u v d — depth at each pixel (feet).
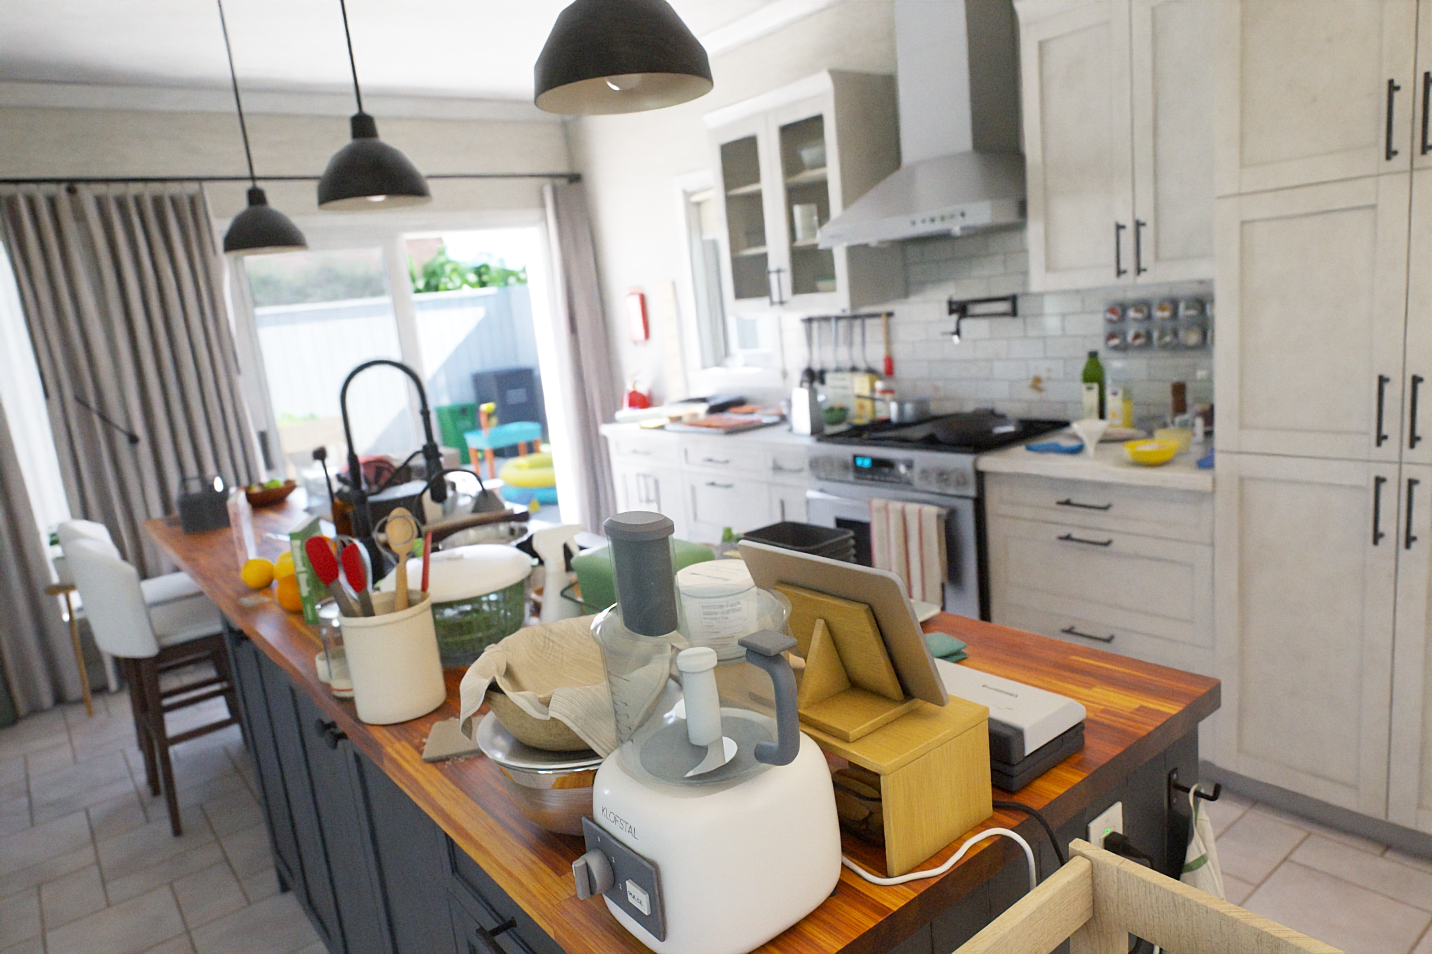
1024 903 2.953
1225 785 8.627
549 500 24.450
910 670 3.174
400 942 5.261
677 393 17.154
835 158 11.605
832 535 5.809
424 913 4.708
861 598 3.134
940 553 10.012
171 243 14.317
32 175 13.379
